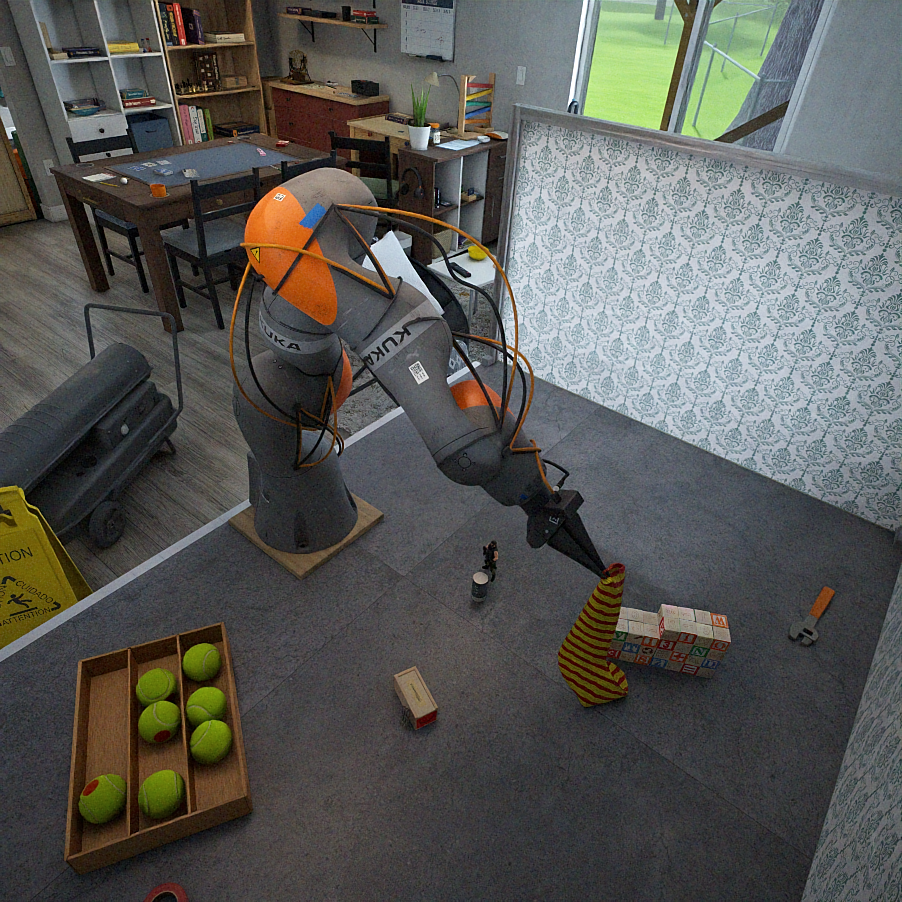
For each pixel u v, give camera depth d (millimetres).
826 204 1332
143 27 4808
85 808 921
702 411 1742
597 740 1105
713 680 1211
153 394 2650
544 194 1736
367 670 1189
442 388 886
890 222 1277
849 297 1386
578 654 1118
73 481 2287
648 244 1617
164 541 2427
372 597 1325
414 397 896
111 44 4628
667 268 1615
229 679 1095
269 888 906
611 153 1567
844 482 1585
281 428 1200
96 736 1057
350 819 984
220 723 1030
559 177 1685
